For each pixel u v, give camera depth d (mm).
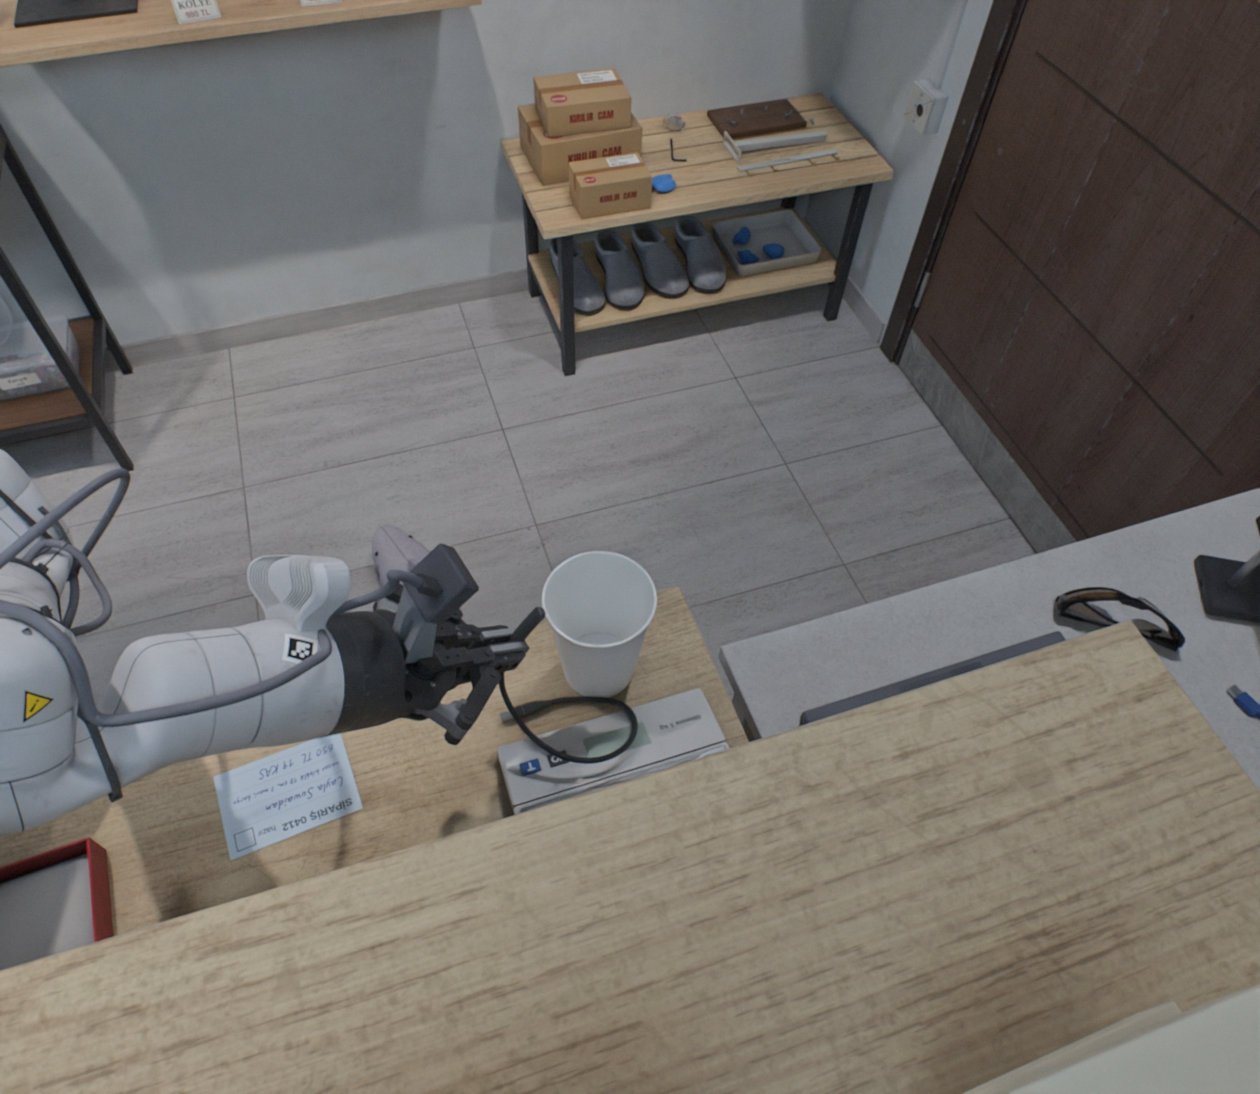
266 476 2084
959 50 1836
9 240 1953
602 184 1900
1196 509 1116
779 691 952
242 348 2342
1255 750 922
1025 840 248
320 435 2165
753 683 957
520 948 228
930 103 1905
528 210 2269
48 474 2072
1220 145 1344
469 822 709
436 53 1943
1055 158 1664
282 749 741
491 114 2090
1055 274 1738
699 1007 221
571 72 2003
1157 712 272
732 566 1964
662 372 2323
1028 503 1984
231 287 2218
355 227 2202
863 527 2037
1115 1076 160
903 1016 220
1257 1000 168
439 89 2006
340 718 529
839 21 2185
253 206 2076
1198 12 1324
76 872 663
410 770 734
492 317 2436
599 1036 216
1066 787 257
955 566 1978
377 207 2180
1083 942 232
